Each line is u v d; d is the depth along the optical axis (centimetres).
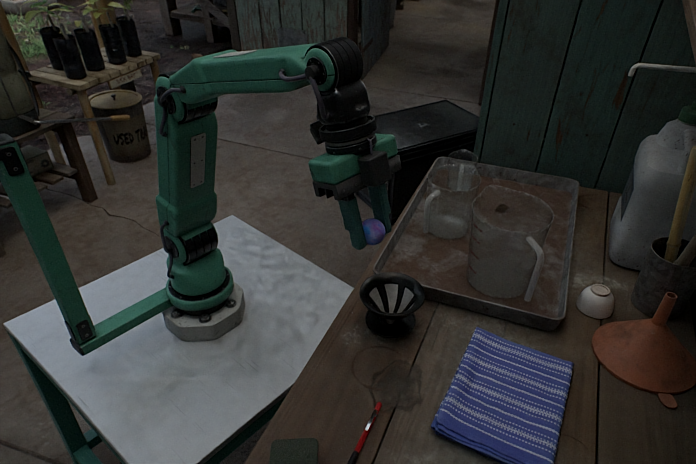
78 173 269.9
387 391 86.5
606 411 84.9
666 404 86.0
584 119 136.9
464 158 270.1
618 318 101.6
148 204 279.9
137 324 110.1
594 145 139.5
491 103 143.1
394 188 255.6
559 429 80.7
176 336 116.5
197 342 115.4
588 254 117.4
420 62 477.2
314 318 121.7
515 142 146.5
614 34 124.7
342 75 59.5
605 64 128.5
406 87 427.0
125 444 96.4
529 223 126.2
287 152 331.6
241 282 131.4
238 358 111.9
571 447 79.7
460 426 79.6
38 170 262.6
